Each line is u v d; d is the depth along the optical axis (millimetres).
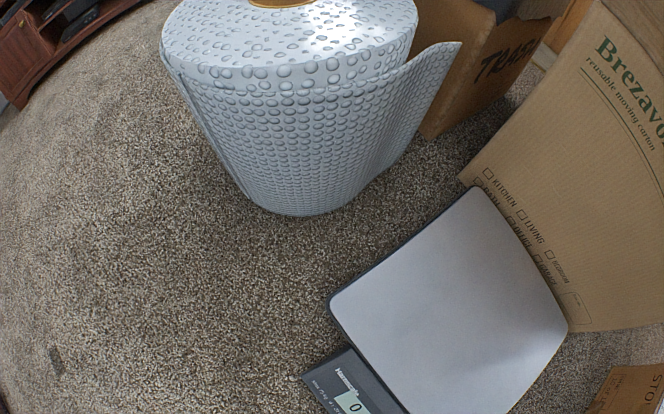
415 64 197
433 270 354
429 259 360
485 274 350
